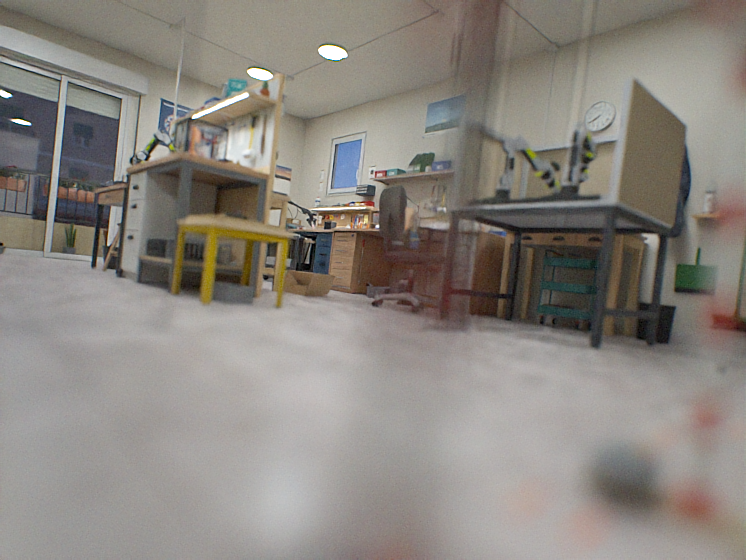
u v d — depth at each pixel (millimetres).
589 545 514
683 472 778
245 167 3131
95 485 519
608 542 525
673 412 1212
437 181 205
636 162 2614
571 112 4301
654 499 612
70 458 576
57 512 461
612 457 620
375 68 5366
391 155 6027
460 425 884
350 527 491
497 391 1209
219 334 1583
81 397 800
